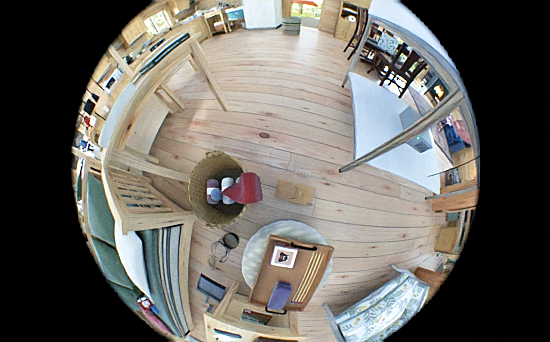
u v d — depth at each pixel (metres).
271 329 0.223
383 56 0.674
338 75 1.086
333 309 0.464
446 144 0.778
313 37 1.495
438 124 0.802
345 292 0.520
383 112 0.670
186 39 0.265
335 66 1.145
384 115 0.662
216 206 0.733
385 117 0.657
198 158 0.870
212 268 0.635
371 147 0.597
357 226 0.684
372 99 0.705
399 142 0.276
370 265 0.573
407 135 0.230
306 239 0.440
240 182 0.668
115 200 0.186
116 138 0.175
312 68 1.119
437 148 0.786
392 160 0.569
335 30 1.438
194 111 1.015
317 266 0.370
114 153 0.174
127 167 0.579
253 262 0.408
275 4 0.969
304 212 0.738
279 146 0.863
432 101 1.024
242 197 0.536
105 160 0.122
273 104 0.969
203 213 0.581
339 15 0.941
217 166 0.725
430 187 0.477
